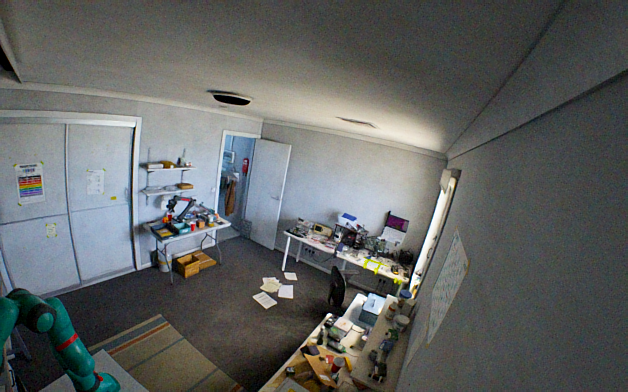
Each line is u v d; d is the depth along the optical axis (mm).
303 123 3780
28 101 1319
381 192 3544
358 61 579
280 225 4566
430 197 3187
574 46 168
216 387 1702
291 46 562
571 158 218
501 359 243
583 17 126
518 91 384
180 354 1924
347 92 981
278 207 4379
